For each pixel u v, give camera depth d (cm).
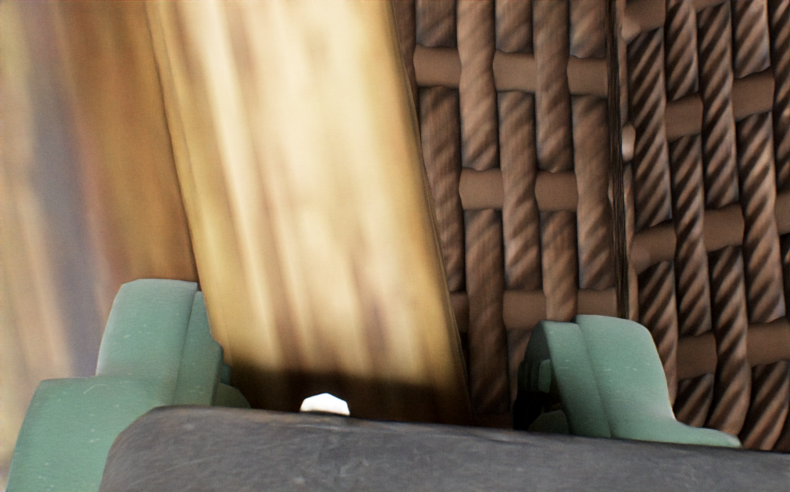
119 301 15.6
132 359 14.4
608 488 6.8
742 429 41.6
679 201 43.9
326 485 6.6
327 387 14.7
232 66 14.5
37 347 21.4
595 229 44.7
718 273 42.9
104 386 13.8
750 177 42.1
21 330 21.4
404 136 14.7
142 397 13.7
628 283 44.9
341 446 6.9
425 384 14.7
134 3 20.0
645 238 44.8
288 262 14.7
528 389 16.3
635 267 44.9
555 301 43.9
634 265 44.9
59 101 20.9
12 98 21.0
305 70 14.4
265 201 14.6
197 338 15.0
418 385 14.6
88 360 21.3
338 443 6.9
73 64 20.8
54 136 21.0
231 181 14.7
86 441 13.0
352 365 14.7
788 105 41.2
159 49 14.7
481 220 42.9
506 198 43.4
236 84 14.5
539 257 43.7
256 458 6.7
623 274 44.9
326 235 14.6
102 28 20.5
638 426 14.1
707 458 7.1
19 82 21.0
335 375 14.7
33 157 21.1
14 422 21.6
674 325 44.0
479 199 43.0
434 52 42.6
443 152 42.5
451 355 15.0
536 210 43.8
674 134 44.1
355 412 14.7
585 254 44.5
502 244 43.2
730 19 42.7
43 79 20.9
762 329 41.7
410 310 14.6
